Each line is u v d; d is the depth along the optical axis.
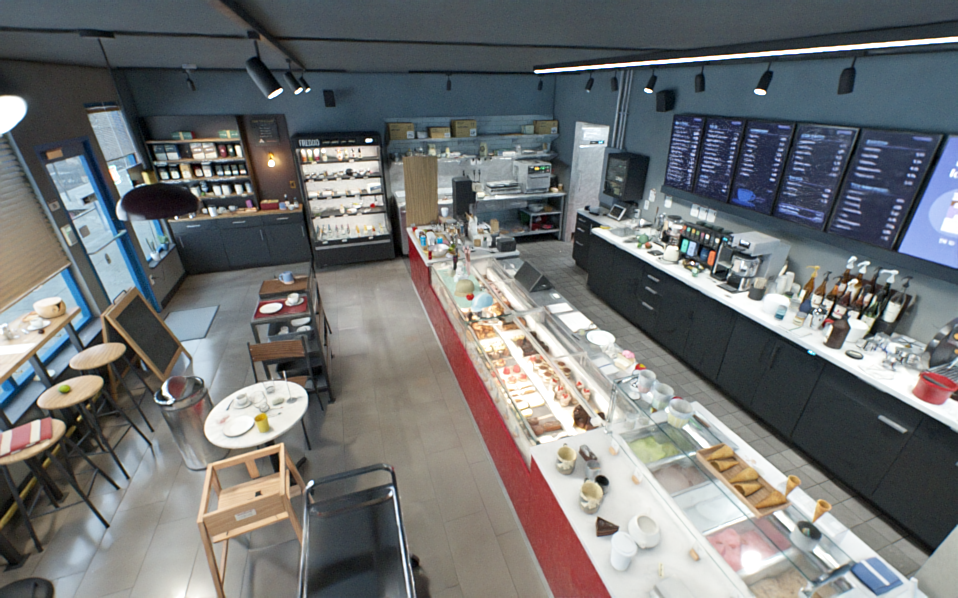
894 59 2.890
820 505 1.748
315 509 2.001
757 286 3.559
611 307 5.425
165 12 1.250
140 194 1.857
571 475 2.027
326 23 1.464
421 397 3.852
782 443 3.354
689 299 4.044
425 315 5.240
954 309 2.791
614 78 3.985
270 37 1.754
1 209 3.151
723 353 3.754
